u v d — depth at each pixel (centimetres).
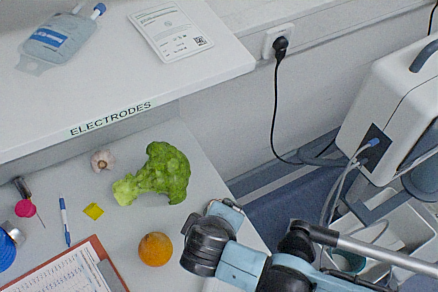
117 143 105.0
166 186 88.3
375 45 141.9
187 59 62.0
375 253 43.7
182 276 86.6
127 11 67.6
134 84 58.4
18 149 51.6
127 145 104.9
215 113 122.6
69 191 96.3
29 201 90.1
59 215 92.6
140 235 91.2
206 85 61.4
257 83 122.3
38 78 57.8
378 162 78.5
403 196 114.8
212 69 61.2
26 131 52.5
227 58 62.8
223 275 46.5
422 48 72.8
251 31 94.4
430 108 65.0
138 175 91.4
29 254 87.1
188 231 55.1
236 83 116.9
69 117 54.2
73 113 54.6
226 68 61.5
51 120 53.7
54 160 99.1
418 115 66.1
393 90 68.4
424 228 115.1
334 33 112.3
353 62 142.8
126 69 60.0
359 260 113.1
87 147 101.7
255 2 97.2
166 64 61.1
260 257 46.2
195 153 104.9
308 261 47.3
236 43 64.9
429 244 177.6
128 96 57.0
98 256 87.5
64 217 91.4
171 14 65.7
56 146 96.1
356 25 115.0
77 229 91.0
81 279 84.4
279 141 158.7
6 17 64.7
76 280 84.2
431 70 69.6
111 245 89.5
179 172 88.8
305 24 102.8
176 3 68.4
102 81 58.3
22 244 88.2
